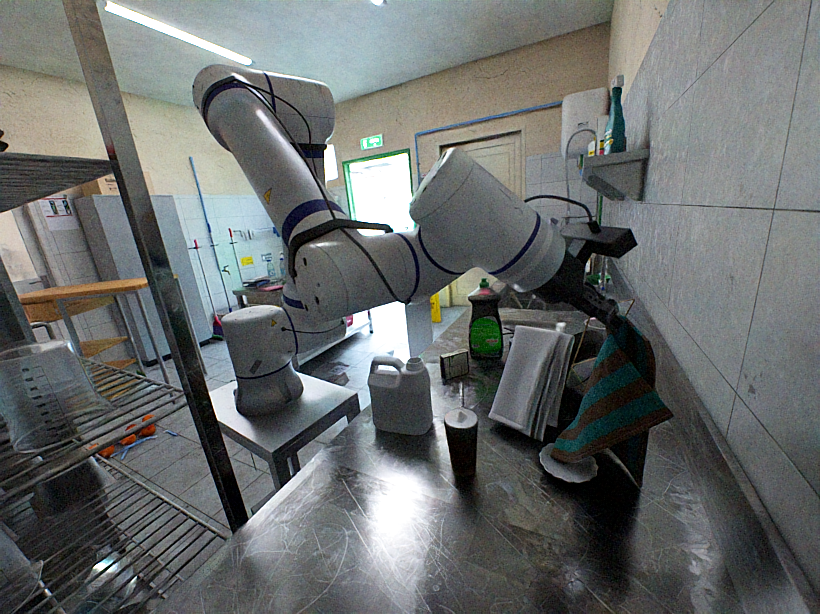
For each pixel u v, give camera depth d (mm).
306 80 723
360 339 3519
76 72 2822
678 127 748
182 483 1682
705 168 578
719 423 479
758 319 391
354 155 4377
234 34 2542
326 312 367
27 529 1109
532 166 3448
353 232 411
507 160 3630
